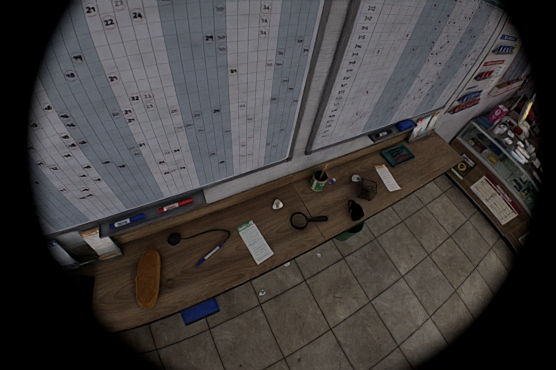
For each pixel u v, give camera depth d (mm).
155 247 908
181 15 426
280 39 573
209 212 1036
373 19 664
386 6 648
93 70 411
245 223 1040
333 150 1220
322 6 557
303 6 534
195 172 790
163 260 880
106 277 791
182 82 531
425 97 1263
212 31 479
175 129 619
